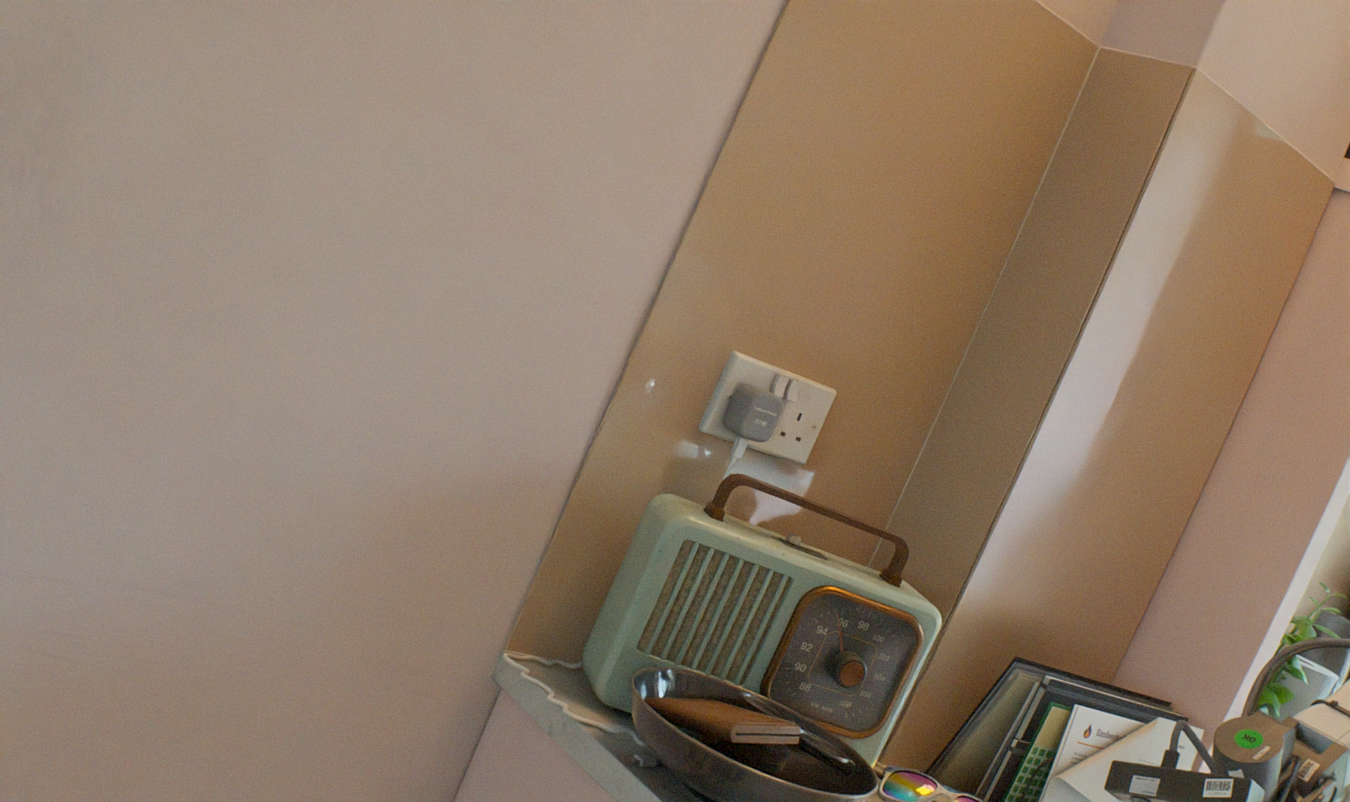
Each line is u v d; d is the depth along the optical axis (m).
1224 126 1.594
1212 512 1.780
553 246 1.357
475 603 1.439
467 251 1.311
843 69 1.462
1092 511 1.681
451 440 1.366
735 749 1.342
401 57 1.217
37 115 1.069
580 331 1.403
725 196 1.436
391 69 1.216
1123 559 1.746
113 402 1.177
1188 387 1.707
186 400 1.212
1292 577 1.678
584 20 1.297
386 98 1.222
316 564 1.330
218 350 1.214
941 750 1.674
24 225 1.091
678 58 1.362
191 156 1.147
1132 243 1.569
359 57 1.197
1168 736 1.636
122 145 1.113
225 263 1.193
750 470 1.567
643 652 1.414
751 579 1.421
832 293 1.549
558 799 1.378
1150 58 1.589
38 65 1.057
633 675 1.327
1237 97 1.599
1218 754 1.170
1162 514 1.761
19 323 1.113
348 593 1.358
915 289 1.611
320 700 1.378
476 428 1.376
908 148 1.541
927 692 1.625
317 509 1.313
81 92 1.082
